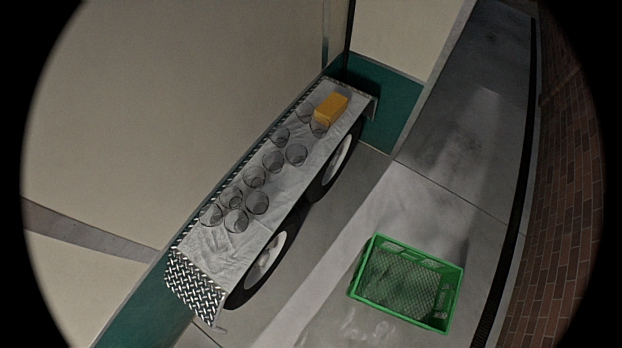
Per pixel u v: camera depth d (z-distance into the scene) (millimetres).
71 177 426
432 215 1720
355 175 1870
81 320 593
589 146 1311
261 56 787
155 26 433
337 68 1413
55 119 349
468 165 1914
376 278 1523
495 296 1467
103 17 337
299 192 975
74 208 460
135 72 451
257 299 1471
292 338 1368
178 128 643
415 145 2000
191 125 681
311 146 1074
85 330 622
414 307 1440
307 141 1086
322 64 1214
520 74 2520
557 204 1428
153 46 455
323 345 1350
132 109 490
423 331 1371
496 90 2356
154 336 1059
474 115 2172
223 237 891
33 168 345
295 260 1585
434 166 1908
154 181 656
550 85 2142
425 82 1228
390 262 1574
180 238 887
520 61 2651
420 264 1555
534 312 1159
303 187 985
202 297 839
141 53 440
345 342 1357
